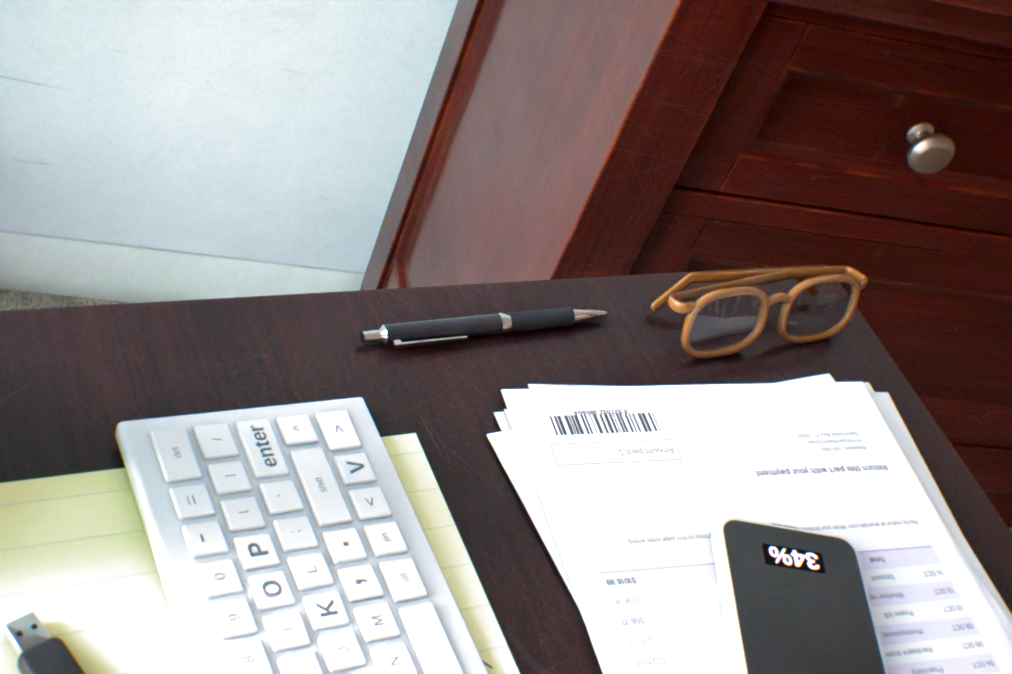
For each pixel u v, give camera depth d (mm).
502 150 1291
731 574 651
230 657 547
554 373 730
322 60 1494
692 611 643
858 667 636
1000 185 1111
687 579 655
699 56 963
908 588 693
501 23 1336
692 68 970
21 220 1590
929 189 1096
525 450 681
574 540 652
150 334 666
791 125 1039
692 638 633
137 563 579
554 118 1170
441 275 1434
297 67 1496
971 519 749
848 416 768
